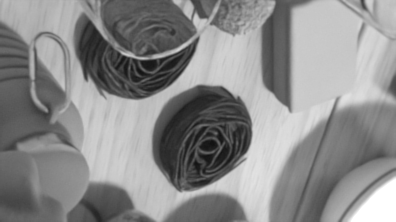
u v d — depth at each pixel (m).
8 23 0.536
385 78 0.725
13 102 0.465
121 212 0.632
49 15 0.547
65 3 0.548
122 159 0.633
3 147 0.454
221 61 0.632
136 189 0.654
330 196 0.744
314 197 0.757
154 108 0.624
